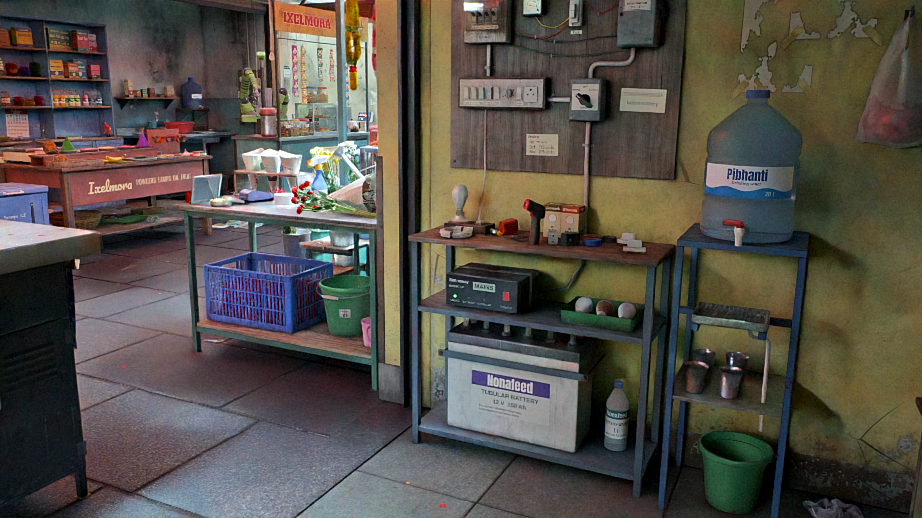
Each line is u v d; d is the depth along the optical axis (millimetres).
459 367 2662
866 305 2260
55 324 2189
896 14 2088
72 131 8313
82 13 8288
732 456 2434
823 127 2221
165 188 6314
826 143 2226
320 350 3341
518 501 2364
